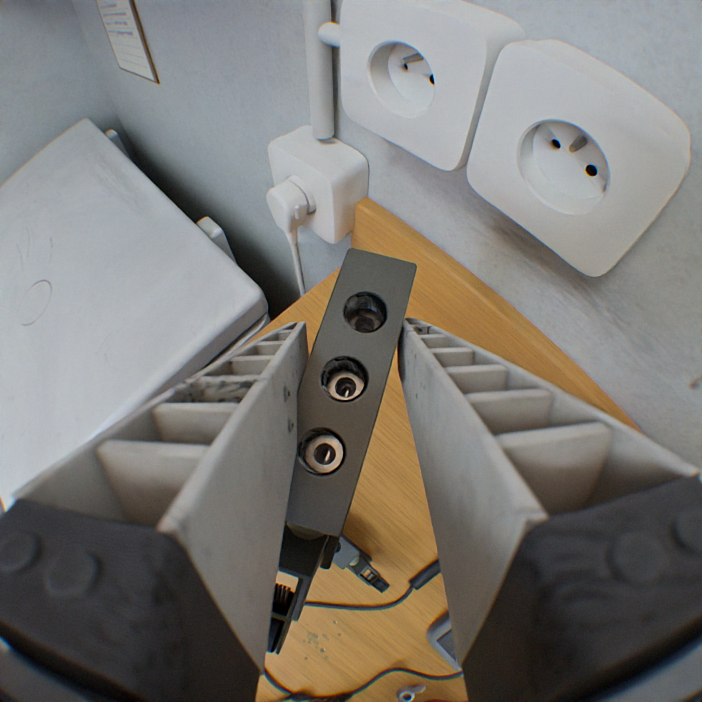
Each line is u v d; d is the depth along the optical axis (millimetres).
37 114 551
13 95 452
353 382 88
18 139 552
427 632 221
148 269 434
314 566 70
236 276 427
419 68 140
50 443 340
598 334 204
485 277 258
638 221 103
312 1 146
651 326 163
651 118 73
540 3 89
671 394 174
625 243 114
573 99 90
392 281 85
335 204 270
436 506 51
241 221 595
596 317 197
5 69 379
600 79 79
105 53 479
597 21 78
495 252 233
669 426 189
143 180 510
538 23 98
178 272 431
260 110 307
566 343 234
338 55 193
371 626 234
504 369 53
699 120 75
